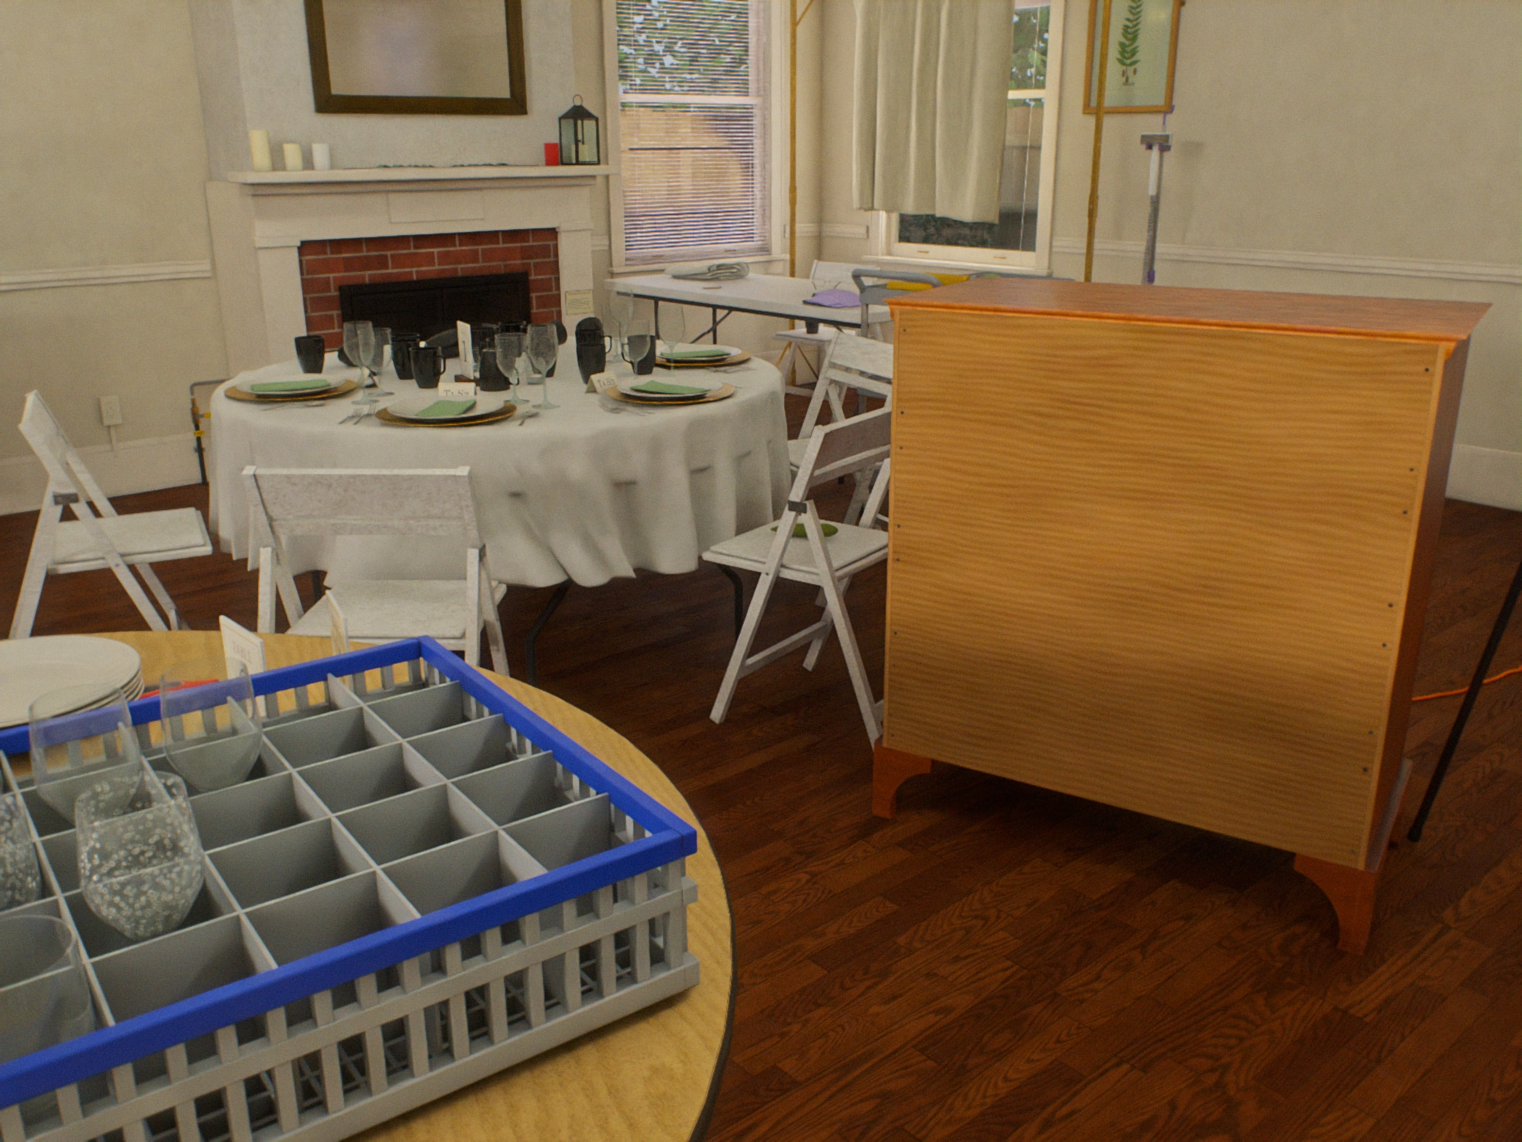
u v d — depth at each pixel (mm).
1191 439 2251
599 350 3494
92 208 5125
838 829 2764
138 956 843
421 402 3183
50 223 5042
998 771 2632
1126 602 2392
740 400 3292
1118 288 2644
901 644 2676
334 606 1369
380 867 932
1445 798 2880
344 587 2910
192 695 1202
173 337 5434
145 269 5284
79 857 991
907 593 2636
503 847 979
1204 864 2623
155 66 5156
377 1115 854
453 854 965
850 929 2413
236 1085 791
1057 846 2693
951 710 2653
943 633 2616
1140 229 6093
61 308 5135
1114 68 6010
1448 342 2001
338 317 5404
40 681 1504
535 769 1102
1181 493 2284
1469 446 5187
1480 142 4941
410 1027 855
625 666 3631
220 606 4121
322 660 1274
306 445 3003
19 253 4996
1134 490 2328
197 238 5407
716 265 6337
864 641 3802
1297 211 5520
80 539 3276
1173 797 2443
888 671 2708
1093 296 2511
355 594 2864
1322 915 2449
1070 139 6276
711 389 3337
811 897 2516
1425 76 5037
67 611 4084
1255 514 2226
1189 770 2412
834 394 4371
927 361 2478
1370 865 2277
